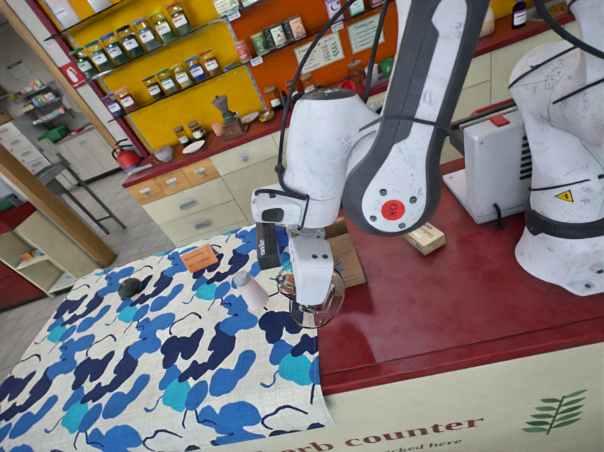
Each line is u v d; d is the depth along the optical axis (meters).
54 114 5.536
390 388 0.586
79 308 1.063
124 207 4.344
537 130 0.469
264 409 0.589
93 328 0.949
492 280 0.612
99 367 0.811
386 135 0.281
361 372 0.565
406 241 0.770
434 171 0.290
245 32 1.955
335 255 0.660
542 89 0.426
